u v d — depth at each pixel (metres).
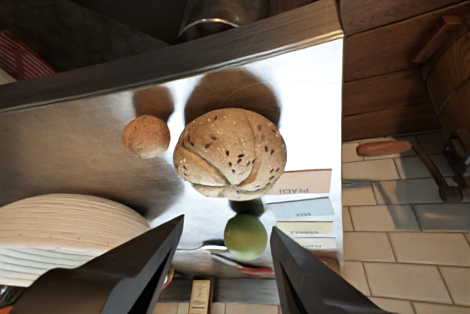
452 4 0.585
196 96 0.204
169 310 0.830
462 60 0.560
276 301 0.738
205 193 0.229
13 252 0.412
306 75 0.182
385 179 0.843
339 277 0.103
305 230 0.428
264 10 0.852
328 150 0.252
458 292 0.663
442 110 0.598
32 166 0.308
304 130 0.230
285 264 0.119
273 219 0.406
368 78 0.726
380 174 0.855
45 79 0.252
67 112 0.230
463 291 0.662
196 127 0.191
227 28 0.889
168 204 0.382
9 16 0.946
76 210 0.310
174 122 0.231
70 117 0.235
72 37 0.981
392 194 0.813
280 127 0.228
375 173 0.861
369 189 0.839
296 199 0.343
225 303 0.790
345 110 0.822
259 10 0.853
